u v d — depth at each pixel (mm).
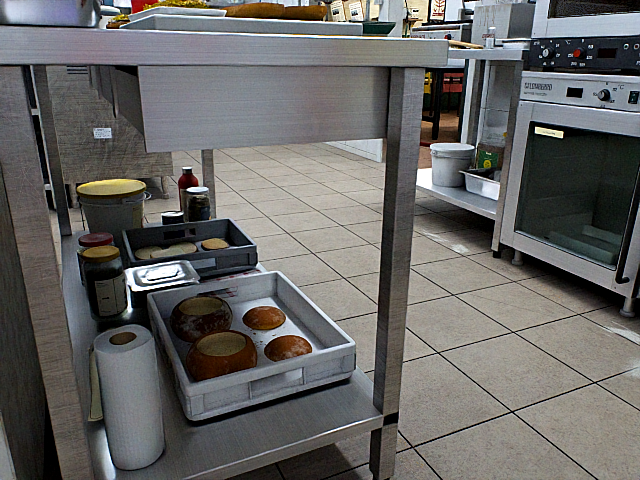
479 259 2339
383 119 858
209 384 965
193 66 705
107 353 798
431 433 1261
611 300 1965
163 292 1322
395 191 864
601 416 1332
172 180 3673
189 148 736
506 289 2043
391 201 879
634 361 1575
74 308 1413
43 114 1805
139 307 1358
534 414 1334
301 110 791
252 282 1428
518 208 2156
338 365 1103
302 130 802
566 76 1864
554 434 1265
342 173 3966
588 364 1555
